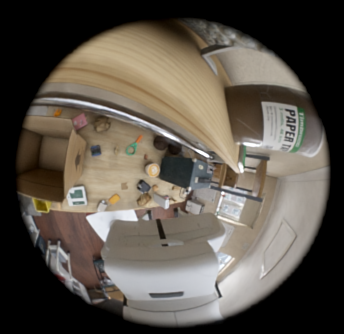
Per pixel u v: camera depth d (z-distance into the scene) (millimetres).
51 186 108
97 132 357
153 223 141
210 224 128
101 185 422
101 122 317
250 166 1137
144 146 578
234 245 1638
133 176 560
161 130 166
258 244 1045
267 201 1332
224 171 759
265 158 493
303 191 284
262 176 509
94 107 77
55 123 74
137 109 376
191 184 495
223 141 77
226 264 1656
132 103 321
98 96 228
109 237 97
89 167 362
